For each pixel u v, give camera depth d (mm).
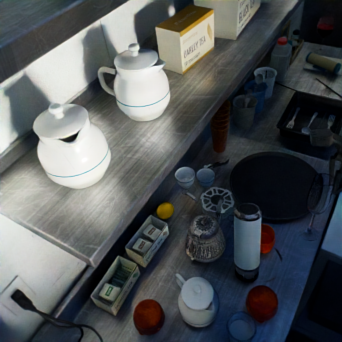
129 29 886
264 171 1396
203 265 1135
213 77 843
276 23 1015
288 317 997
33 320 923
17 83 650
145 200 615
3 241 744
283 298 1037
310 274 1274
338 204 1250
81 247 534
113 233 553
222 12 928
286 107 1645
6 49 291
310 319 1672
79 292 1021
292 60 2016
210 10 857
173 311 1040
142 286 1104
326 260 1165
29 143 706
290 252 1141
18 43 299
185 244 1196
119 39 865
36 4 349
